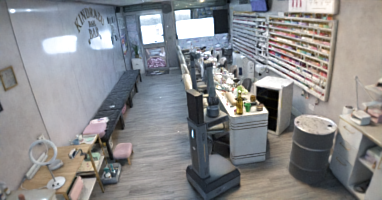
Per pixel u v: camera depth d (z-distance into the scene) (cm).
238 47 694.6
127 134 403.6
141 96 584.2
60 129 274.9
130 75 636.5
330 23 280.4
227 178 248.6
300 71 370.9
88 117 370.5
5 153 174.2
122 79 605.2
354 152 211.1
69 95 311.4
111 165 289.3
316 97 329.2
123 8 766.0
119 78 611.3
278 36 426.8
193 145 238.2
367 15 216.6
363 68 234.8
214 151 331.6
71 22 340.1
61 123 279.5
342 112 279.6
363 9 220.7
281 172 275.1
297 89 391.5
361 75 239.2
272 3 442.3
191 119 228.9
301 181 254.7
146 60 816.9
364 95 237.8
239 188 258.6
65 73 306.1
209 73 228.7
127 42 780.8
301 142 240.4
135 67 781.7
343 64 267.7
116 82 575.5
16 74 202.1
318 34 308.1
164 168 306.0
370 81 226.5
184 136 378.9
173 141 367.6
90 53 413.0
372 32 213.9
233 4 711.5
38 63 241.4
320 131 230.0
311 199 228.8
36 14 242.8
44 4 261.6
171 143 362.6
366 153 205.0
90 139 295.8
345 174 226.6
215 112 230.3
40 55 246.7
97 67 444.0
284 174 271.1
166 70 817.1
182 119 438.6
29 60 224.5
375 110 210.8
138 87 659.1
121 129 423.6
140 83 695.5
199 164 238.2
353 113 214.6
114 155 312.1
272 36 451.1
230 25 778.5
